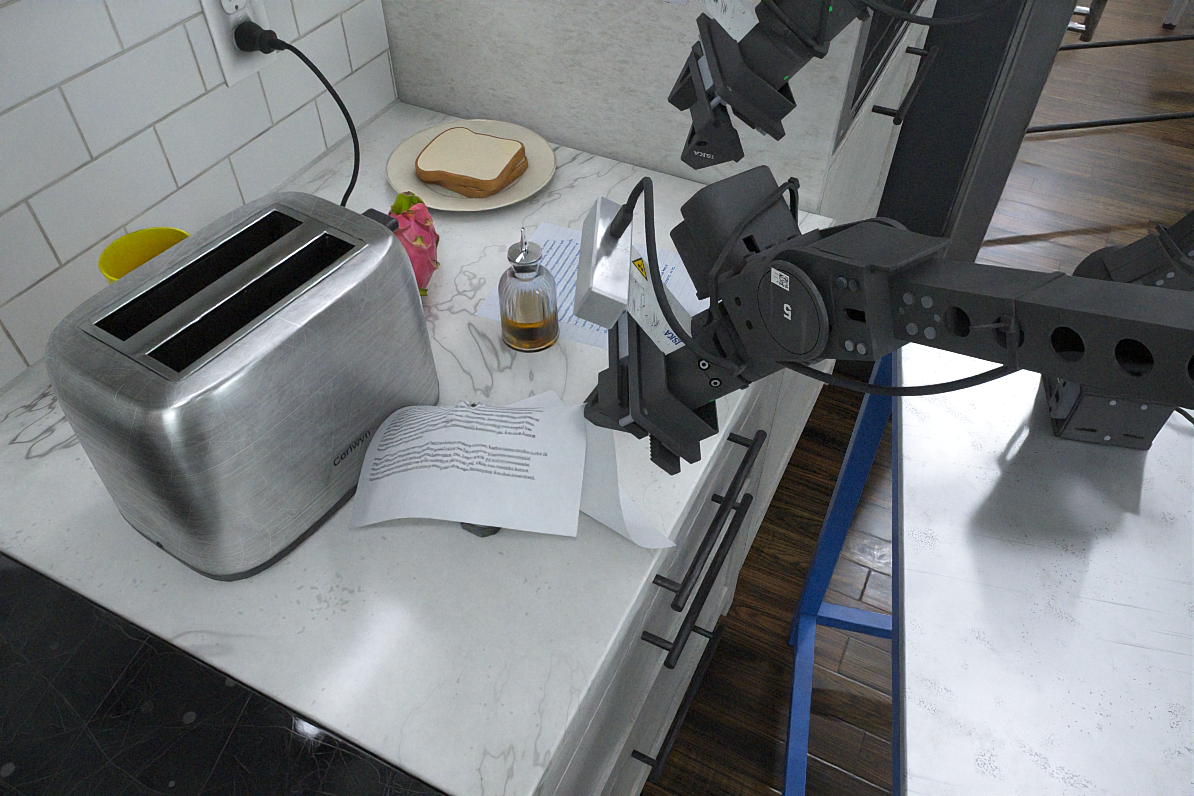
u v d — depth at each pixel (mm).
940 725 687
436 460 638
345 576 698
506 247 1000
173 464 588
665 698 1324
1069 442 892
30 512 739
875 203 1689
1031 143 2930
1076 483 855
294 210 762
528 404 828
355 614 675
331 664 647
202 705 617
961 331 420
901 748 685
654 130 1079
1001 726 687
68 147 815
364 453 734
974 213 1727
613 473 653
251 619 672
